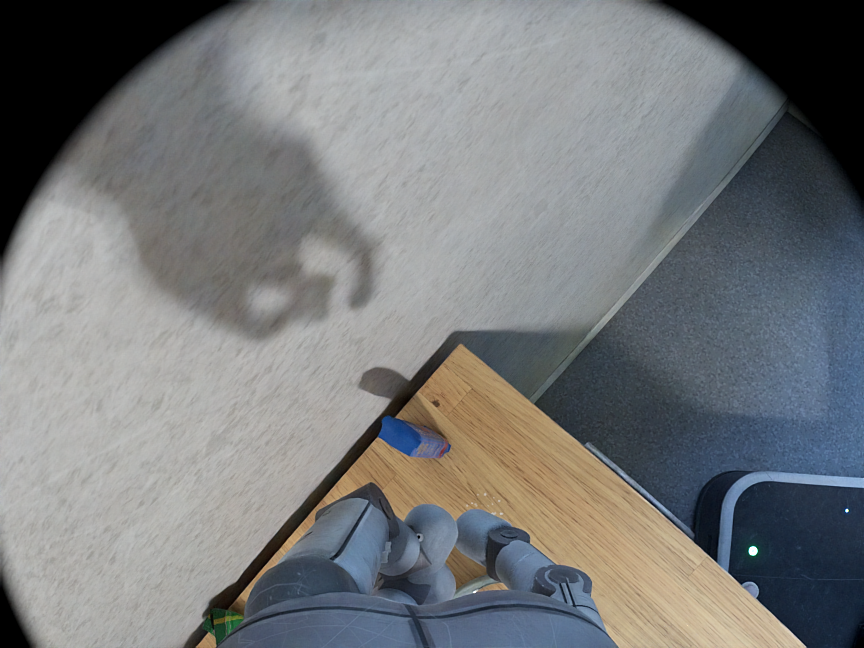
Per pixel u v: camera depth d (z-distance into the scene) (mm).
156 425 233
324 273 255
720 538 929
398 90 196
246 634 50
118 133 121
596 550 392
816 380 1113
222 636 446
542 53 247
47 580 235
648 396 1232
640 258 1035
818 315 1129
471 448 433
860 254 1104
